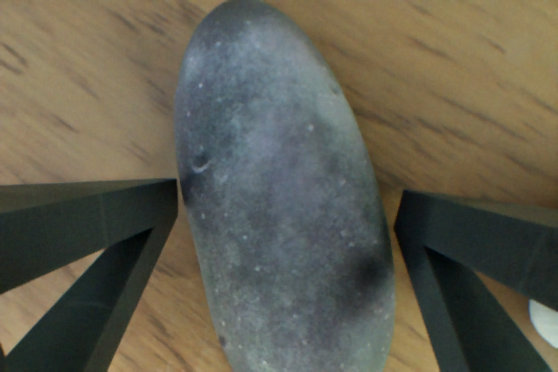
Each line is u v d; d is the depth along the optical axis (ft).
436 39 0.428
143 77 0.467
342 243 0.321
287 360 0.333
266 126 0.323
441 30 0.426
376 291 0.333
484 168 0.437
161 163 0.476
